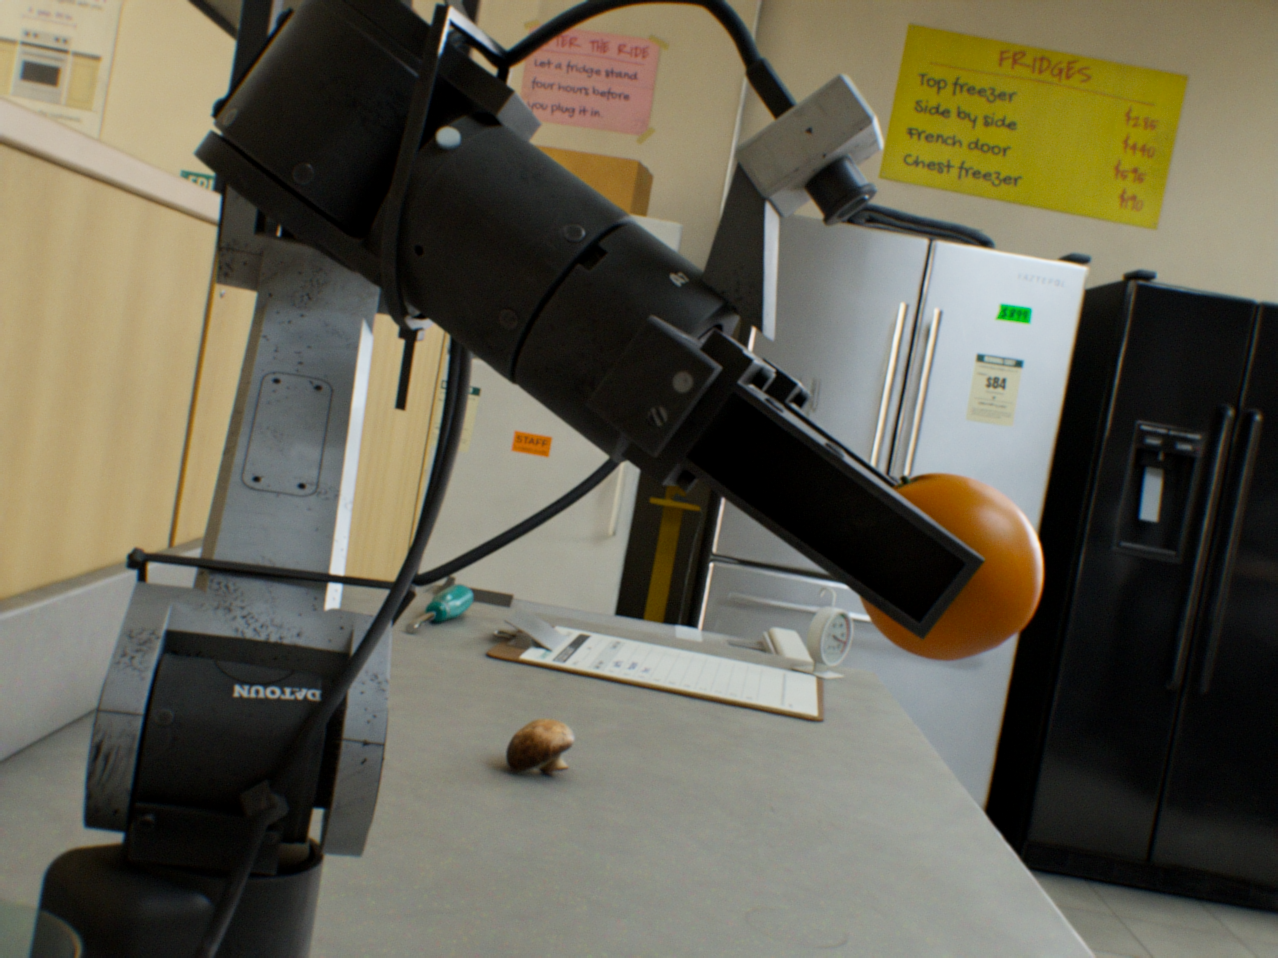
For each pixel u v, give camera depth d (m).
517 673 1.369
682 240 5.155
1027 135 5.115
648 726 1.246
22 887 0.687
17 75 5.155
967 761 4.390
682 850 0.920
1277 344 4.330
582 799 0.994
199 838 0.495
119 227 0.956
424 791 0.949
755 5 5.109
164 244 1.044
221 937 0.451
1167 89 5.100
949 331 4.323
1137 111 5.105
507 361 0.420
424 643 1.434
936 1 5.100
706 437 0.373
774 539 4.363
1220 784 4.401
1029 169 5.121
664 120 5.134
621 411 0.354
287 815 0.500
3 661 0.836
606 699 1.324
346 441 0.618
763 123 5.130
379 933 0.707
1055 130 5.112
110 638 1.005
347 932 0.701
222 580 0.547
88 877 0.488
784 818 1.035
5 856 0.721
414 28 0.421
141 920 0.472
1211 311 4.328
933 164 5.124
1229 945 4.088
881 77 5.116
